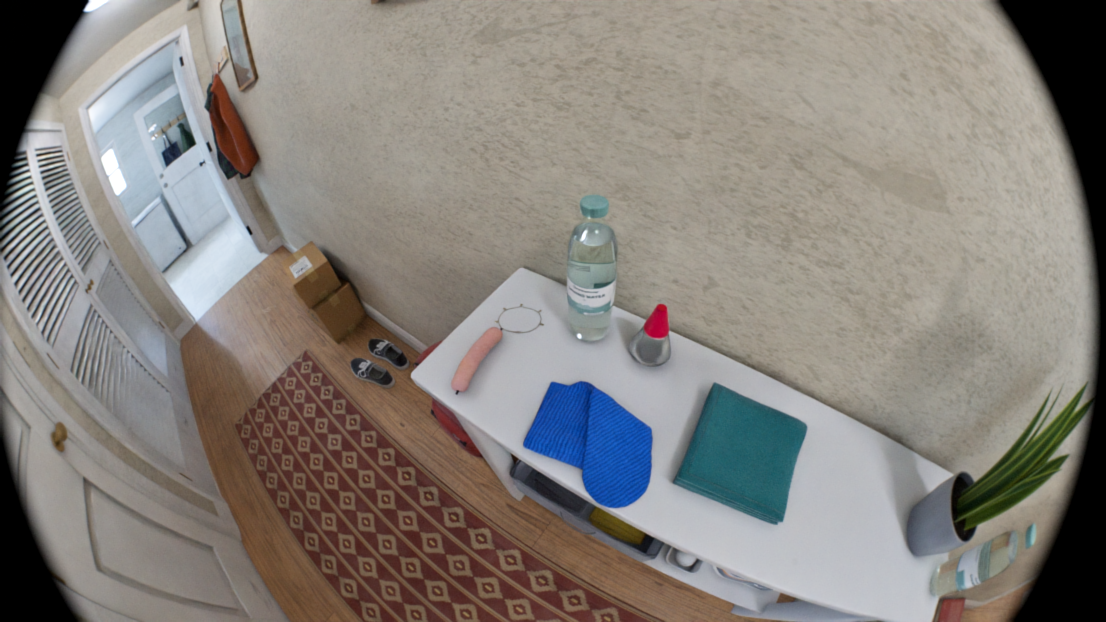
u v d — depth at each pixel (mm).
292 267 1370
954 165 133
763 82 235
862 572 230
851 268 289
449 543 969
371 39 448
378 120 603
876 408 354
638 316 565
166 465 713
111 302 792
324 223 1251
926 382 270
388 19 399
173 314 1589
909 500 267
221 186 1907
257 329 1681
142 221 1976
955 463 258
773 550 290
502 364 496
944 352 232
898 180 195
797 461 357
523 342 520
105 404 475
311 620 721
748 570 282
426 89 479
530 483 900
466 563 925
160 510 506
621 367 481
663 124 332
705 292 452
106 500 263
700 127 309
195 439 1112
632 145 373
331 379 1421
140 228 1978
